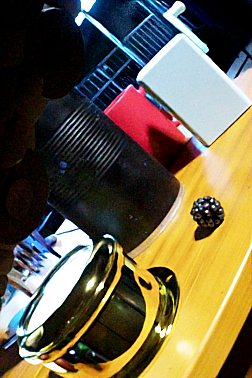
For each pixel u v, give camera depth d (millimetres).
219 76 356
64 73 63
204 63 352
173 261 277
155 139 456
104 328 205
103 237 250
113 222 327
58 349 198
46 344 201
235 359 231
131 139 347
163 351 205
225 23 3880
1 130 52
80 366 208
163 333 211
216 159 347
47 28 56
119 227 329
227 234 242
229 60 2564
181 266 262
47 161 309
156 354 203
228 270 213
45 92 60
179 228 309
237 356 232
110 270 214
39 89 58
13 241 60
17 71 53
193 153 414
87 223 335
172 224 327
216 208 252
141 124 451
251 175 270
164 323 218
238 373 230
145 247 334
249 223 229
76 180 314
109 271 214
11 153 55
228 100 365
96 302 202
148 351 209
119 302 213
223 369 225
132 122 449
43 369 319
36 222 64
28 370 347
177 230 310
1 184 55
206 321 195
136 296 222
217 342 187
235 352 232
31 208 63
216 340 187
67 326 198
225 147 349
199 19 4021
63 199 325
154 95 369
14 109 54
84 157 311
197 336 191
